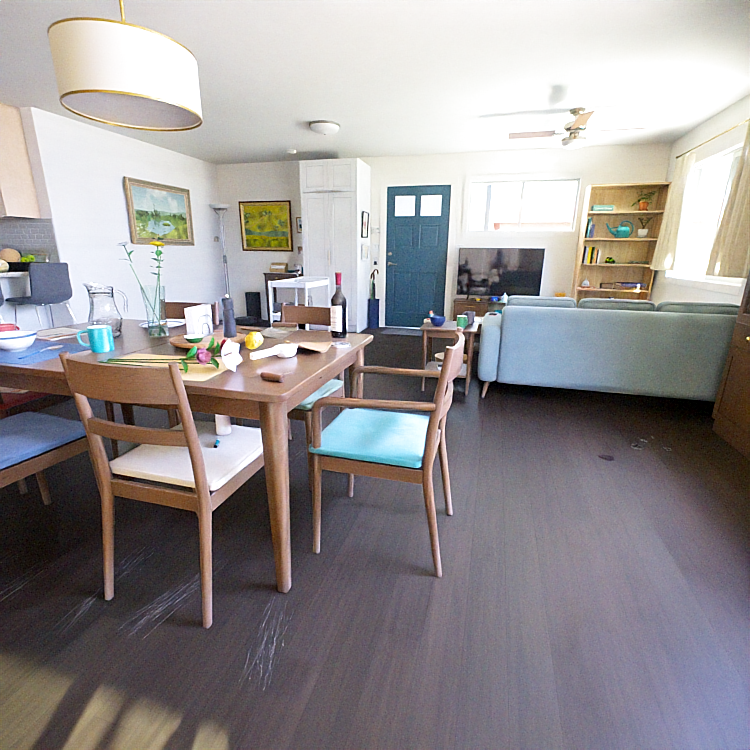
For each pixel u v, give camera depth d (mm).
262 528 1783
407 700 1106
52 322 4547
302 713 1072
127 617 1345
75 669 1178
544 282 5792
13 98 3772
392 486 2113
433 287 6223
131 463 1372
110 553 1389
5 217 4436
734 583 1513
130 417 2529
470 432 2758
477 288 5869
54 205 4276
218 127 4595
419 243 6101
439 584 1493
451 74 3159
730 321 2788
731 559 1632
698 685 1153
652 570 1571
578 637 1293
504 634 1300
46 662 1196
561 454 2470
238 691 1124
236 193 6647
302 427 2807
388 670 1185
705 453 2503
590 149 5232
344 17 2405
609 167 5230
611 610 1392
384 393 3498
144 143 5270
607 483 2163
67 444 1595
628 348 2999
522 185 5603
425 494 1451
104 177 4784
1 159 3920
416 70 3096
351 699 1107
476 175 5642
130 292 5263
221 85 3420
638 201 5121
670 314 2886
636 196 5216
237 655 1223
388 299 6452
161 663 1197
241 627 1314
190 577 1512
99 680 1148
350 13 2363
